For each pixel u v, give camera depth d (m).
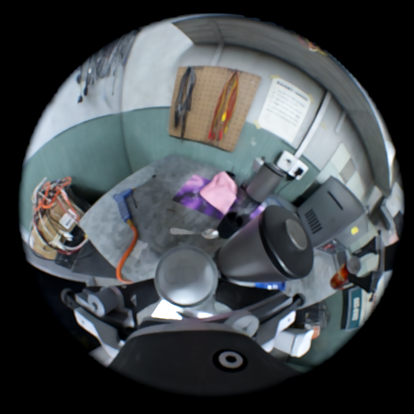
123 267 0.126
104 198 0.204
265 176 0.170
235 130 0.342
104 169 0.440
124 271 0.122
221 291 0.079
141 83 0.180
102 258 0.353
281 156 0.336
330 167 0.257
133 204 0.230
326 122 0.136
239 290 0.064
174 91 0.240
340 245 0.183
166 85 0.218
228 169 0.510
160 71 0.142
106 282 0.409
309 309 0.342
